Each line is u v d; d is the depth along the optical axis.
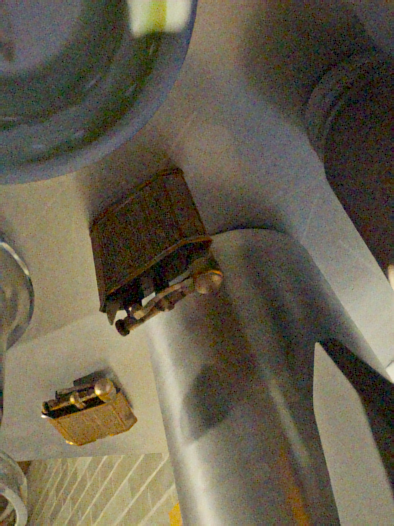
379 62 0.143
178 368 0.165
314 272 0.186
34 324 0.207
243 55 0.143
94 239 0.171
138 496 0.961
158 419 0.297
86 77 0.127
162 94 0.122
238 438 0.135
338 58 0.152
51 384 0.242
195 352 0.161
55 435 0.280
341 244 0.218
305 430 0.129
